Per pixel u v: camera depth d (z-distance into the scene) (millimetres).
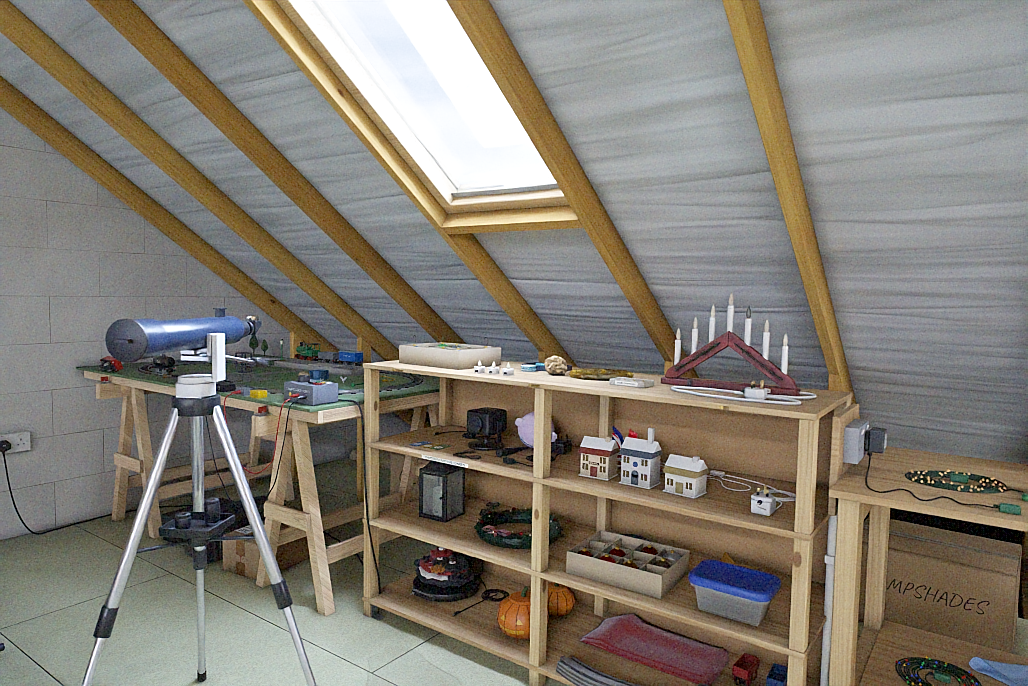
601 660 2063
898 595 2406
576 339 3017
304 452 2507
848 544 1530
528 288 2778
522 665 2050
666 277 2360
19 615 2422
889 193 1694
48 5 2285
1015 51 1296
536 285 2730
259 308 4150
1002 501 1464
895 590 2411
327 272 3372
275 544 2672
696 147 1794
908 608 2388
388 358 3898
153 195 3329
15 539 3141
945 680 1668
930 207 1685
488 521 2347
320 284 3483
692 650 2097
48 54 2453
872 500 1484
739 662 1982
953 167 1563
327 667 2124
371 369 2394
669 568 1883
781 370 1818
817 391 1897
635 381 1989
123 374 3070
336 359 3513
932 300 1972
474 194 2343
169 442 1592
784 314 2297
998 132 1450
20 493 3181
